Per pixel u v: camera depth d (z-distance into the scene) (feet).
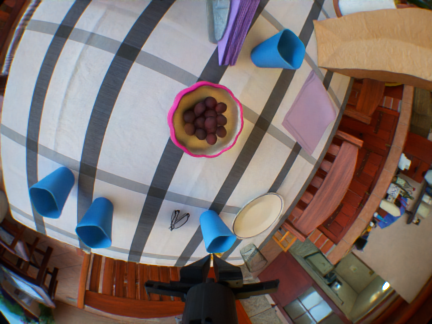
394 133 2.182
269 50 0.683
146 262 1.277
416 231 1.813
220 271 0.520
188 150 0.815
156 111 0.847
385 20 0.332
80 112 0.660
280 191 1.540
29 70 0.368
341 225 2.890
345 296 8.030
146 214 1.075
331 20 0.756
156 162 0.963
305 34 0.960
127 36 0.605
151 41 0.671
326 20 0.796
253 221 1.535
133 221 1.056
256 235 1.628
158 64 0.744
